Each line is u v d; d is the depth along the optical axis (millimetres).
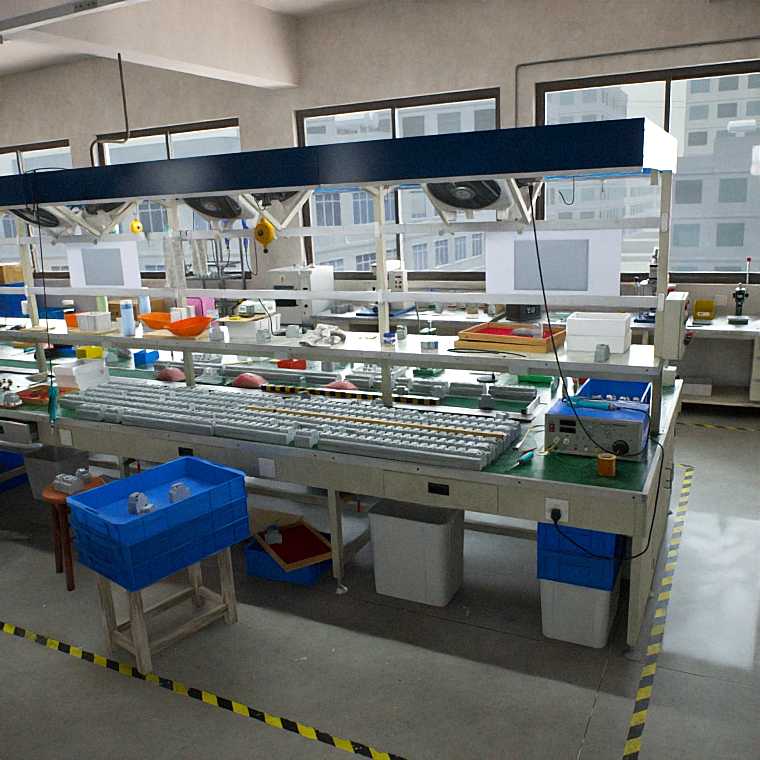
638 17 5723
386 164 2758
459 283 6954
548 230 3145
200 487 3108
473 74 6416
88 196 3485
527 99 6262
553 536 2842
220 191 3132
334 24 6884
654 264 5736
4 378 4762
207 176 3143
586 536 2780
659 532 3483
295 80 7119
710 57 5568
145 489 3094
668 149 3093
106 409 3715
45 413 3927
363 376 4145
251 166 3030
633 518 2576
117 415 3680
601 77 6022
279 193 4138
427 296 3473
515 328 3642
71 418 3801
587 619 2865
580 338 3243
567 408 2989
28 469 4639
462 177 2639
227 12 6124
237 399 3789
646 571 2979
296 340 3844
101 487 2930
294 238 7660
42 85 8745
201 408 3669
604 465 2683
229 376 4569
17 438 3956
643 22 5716
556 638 2955
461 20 6348
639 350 3223
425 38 6529
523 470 2796
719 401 5581
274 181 2998
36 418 3913
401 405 3718
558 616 2920
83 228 4634
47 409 4007
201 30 5853
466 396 3850
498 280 3301
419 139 2676
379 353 3463
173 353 5373
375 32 6723
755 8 5356
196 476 3217
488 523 3668
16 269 9259
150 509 2751
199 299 4256
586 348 3241
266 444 3241
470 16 6305
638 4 5700
